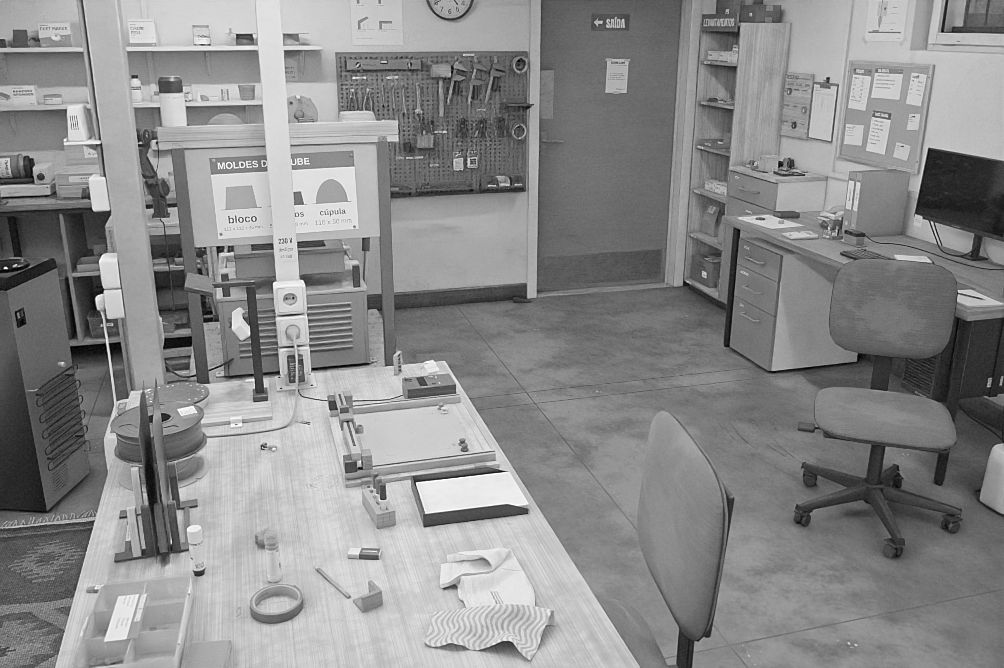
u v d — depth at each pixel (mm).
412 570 1677
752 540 3155
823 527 3237
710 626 1656
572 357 4904
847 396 3274
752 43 5241
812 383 4552
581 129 5828
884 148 4583
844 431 3040
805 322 4625
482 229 5739
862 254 3980
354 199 2624
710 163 5941
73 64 4811
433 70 5262
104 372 4674
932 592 2862
